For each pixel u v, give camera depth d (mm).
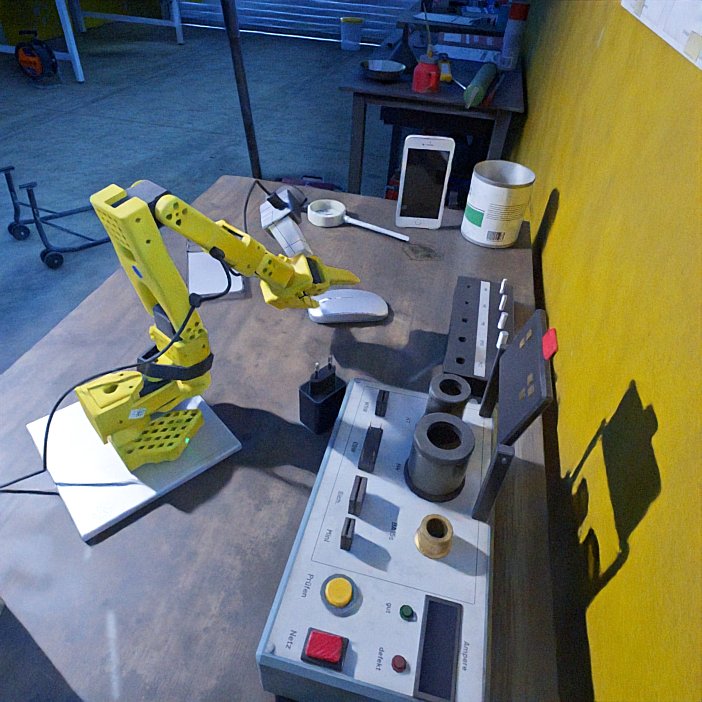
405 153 834
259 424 558
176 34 6150
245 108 1445
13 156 3171
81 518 456
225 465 516
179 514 473
